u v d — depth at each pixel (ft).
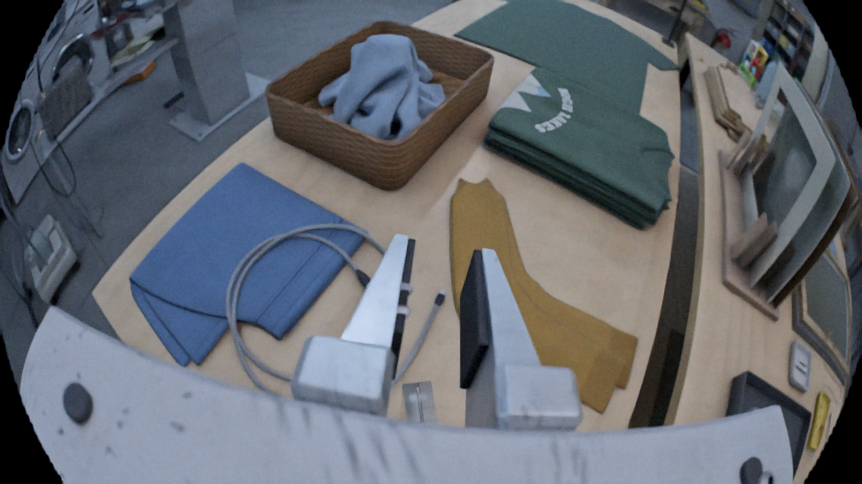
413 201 1.928
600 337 1.582
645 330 1.632
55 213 4.584
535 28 3.352
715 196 1.869
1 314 2.830
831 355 1.223
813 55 5.545
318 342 0.186
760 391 1.163
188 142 5.775
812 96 6.234
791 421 1.053
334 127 1.767
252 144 2.073
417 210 1.898
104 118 6.170
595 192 1.977
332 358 0.180
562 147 1.990
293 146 2.083
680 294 3.789
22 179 4.443
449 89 2.483
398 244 0.293
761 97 3.001
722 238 1.681
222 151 5.690
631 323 1.648
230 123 6.103
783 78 1.303
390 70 1.935
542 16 3.604
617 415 1.393
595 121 2.198
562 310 1.643
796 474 0.830
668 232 2.003
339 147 1.864
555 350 1.518
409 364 1.467
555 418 0.173
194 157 5.576
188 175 5.343
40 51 3.414
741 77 3.426
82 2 4.246
